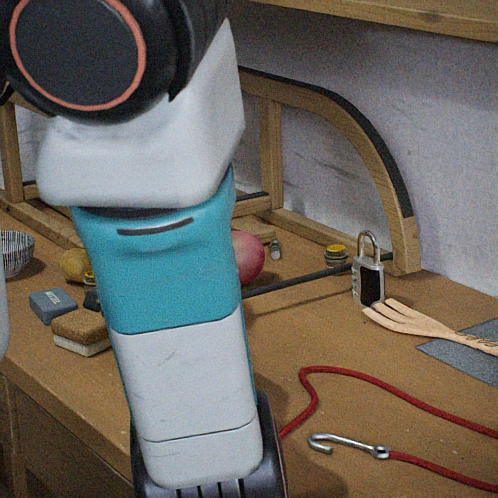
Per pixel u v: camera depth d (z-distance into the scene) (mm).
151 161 581
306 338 1457
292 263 1703
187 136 573
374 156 1613
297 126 1867
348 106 1658
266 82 1796
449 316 1504
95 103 559
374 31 1666
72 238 1770
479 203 1565
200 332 671
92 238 619
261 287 1525
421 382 1333
